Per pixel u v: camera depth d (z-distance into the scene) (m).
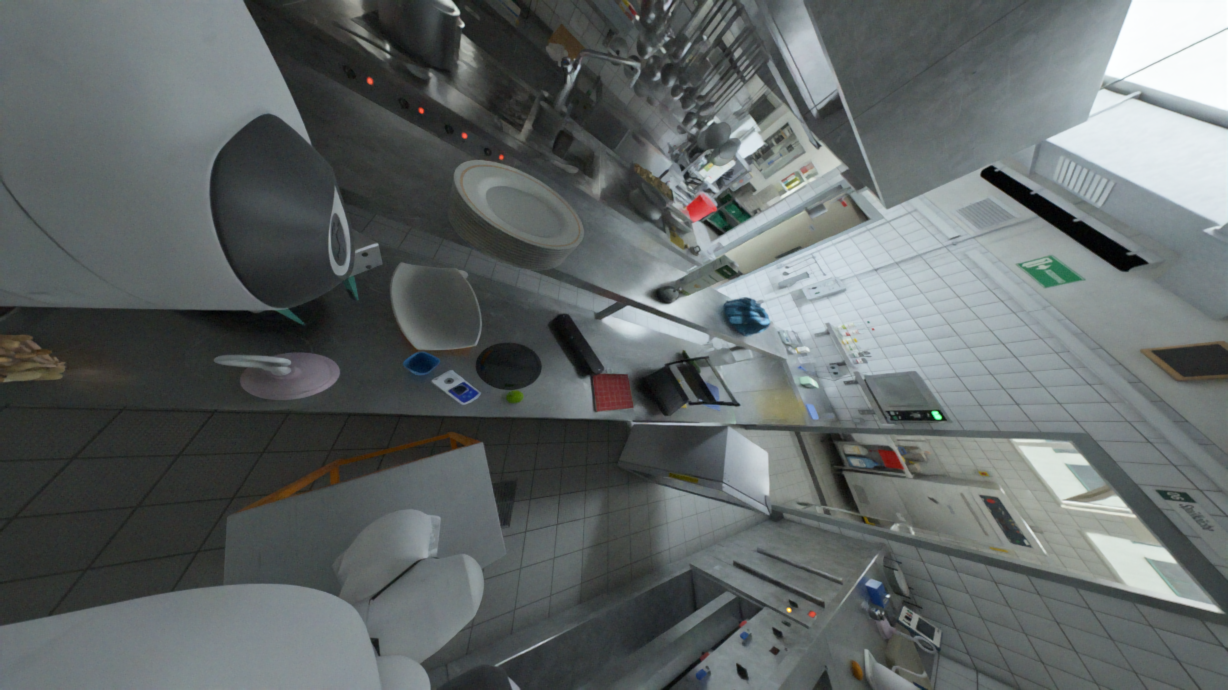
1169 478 1.355
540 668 1.056
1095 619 1.388
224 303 0.094
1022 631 1.525
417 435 1.274
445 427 1.356
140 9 0.067
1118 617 1.349
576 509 1.573
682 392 1.200
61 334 0.399
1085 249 1.747
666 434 1.762
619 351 1.138
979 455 3.577
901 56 0.865
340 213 0.124
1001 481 3.389
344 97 0.459
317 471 0.817
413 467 0.623
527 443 1.567
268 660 0.061
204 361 0.468
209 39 0.079
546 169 1.356
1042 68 0.887
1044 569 1.535
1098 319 1.637
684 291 0.919
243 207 0.079
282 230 0.088
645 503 1.878
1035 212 1.865
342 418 1.145
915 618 1.516
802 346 2.910
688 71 1.557
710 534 2.117
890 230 2.630
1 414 0.741
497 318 0.854
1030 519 3.161
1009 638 1.548
